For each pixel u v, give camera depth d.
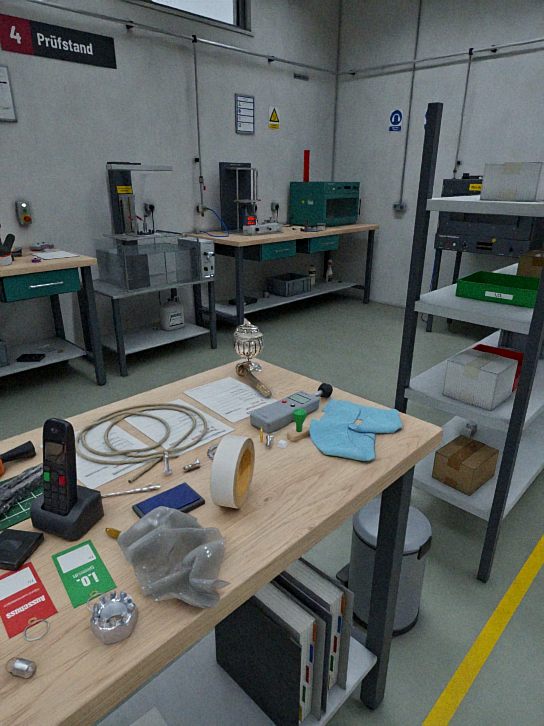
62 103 3.364
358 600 1.566
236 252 3.986
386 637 1.233
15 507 0.769
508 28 4.024
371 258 5.411
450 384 1.701
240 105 4.428
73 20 3.278
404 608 1.517
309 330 4.617
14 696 0.493
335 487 0.827
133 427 1.019
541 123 4.033
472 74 4.307
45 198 3.446
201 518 0.750
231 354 3.985
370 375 3.583
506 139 4.249
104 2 3.388
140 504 0.763
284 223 5.205
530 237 3.729
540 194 1.418
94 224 3.752
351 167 5.427
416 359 3.902
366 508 1.571
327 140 5.414
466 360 1.682
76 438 0.959
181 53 3.898
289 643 0.961
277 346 4.179
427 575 1.789
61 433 0.684
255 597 1.059
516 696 1.374
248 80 4.435
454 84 4.435
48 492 0.710
